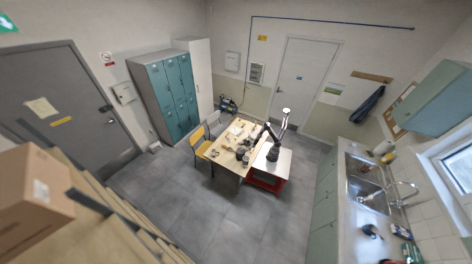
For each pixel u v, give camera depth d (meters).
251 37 2.775
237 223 1.995
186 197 2.251
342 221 1.260
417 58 1.815
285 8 2.241
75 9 1.424
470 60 1.278
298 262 1.682
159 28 2.263
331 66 2.364
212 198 2.254
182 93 2.624
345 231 1.200
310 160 2.880
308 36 2.290
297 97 3.003
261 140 2.275
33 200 0.508
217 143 2.199
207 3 2.816
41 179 0.612
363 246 1.120
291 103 3.153
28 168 0.576
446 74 1.126
